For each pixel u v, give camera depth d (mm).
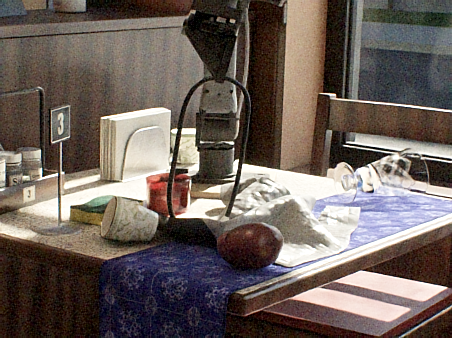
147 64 2542
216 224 1623
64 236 1706
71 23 2331
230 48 1644
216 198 1977
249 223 1543
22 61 2262
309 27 2857
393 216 1878
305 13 2834
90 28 2375
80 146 2427
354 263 1641
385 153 2871
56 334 2471
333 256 1636
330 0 2893
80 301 2511
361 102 2470
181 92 2648
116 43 2456
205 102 1979
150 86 2563
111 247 1653
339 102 2494
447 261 2628
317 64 2913
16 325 2376
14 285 2351
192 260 1595
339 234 1744
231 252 1532
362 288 2344
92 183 2069
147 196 1978
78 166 2433
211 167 2035
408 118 2423
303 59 2862
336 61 2913
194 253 1630
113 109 2484
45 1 3357
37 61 2292
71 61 2364
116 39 2453
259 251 1518
